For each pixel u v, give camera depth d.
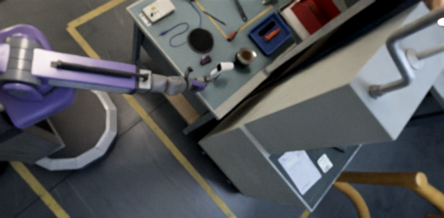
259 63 1.532
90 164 1.765
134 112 2.001
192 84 1.178
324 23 1.284
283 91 1.255
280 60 1.394
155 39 1.357
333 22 1.033
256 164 1.442
